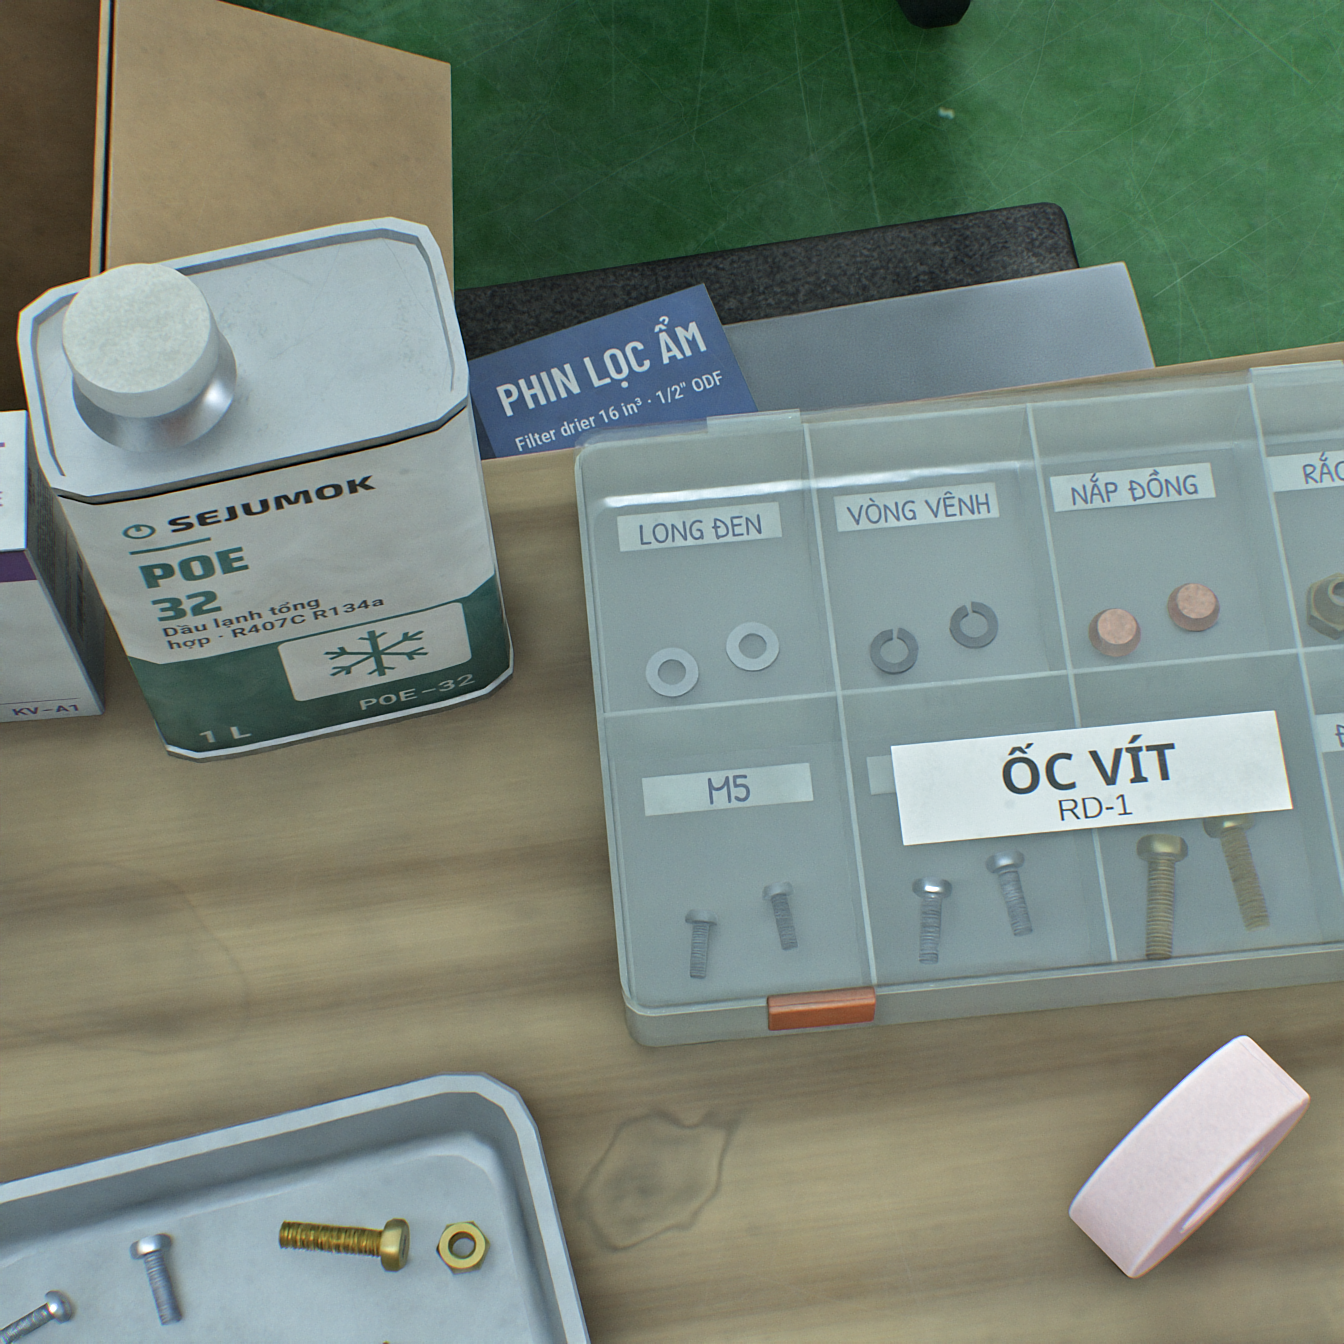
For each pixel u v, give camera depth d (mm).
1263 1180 905
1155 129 1815
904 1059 921
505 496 994
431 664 934
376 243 825
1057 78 1830
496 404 1600
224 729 942
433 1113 900
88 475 800
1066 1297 893
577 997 930
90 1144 915
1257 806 900
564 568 984
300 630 892
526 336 1723
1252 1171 898
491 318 1728
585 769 958
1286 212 1792
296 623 888
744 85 1832
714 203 1801
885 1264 897
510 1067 922
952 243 1742
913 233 1745
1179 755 907
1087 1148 909
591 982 931
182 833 952
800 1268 897
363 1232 891
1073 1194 904
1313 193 1797
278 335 815
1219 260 1781
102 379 780
